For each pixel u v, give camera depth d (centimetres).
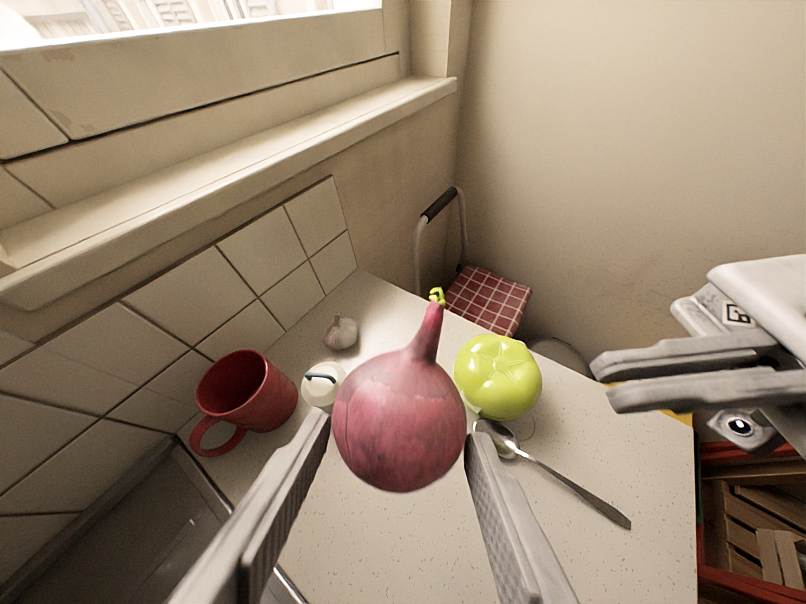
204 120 30.8
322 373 29.3
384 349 41.6
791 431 12.1
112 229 21.8
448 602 24.1
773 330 12.2
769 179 44.7
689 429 32.4
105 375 25.5
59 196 24.3
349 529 27.7
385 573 25.5
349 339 39.3
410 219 66.4
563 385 36.6
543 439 32.4
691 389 11.5
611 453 31.1
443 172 70.9
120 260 22.0
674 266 61.6
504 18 49.6
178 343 30.1
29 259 19.6
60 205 24.6
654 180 53.2
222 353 35.6
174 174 28.4
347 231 46.7
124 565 27.1
